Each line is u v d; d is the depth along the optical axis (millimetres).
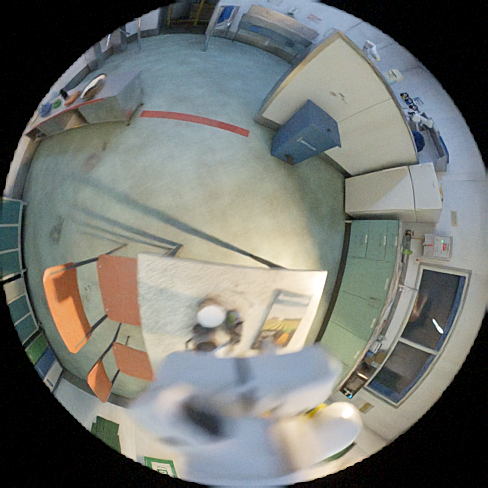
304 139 883
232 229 1173
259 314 471
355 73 268
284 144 1026
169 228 985
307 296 549
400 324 914
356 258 1491
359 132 835
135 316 535
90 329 286
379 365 885
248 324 458
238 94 1055
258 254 1278
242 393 72
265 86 1161
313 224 1514
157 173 903
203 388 77
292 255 1426
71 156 449
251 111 1135
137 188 852
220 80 946
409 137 461
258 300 464
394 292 1109
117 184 772
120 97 360
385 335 1065
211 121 1005
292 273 509
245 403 66
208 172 1058
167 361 106
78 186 579
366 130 760
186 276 372
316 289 574
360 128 779
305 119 730
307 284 547
